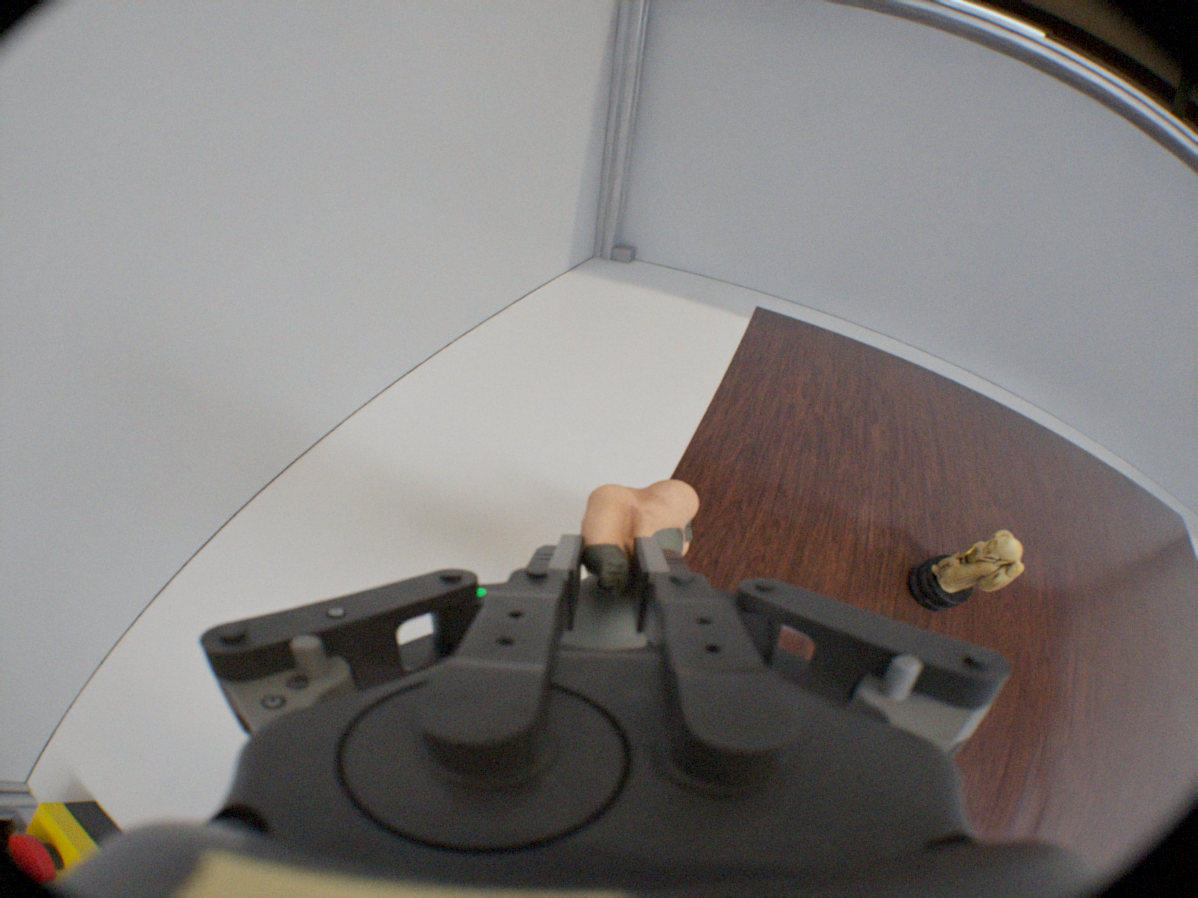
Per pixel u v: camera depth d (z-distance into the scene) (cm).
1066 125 14.2
